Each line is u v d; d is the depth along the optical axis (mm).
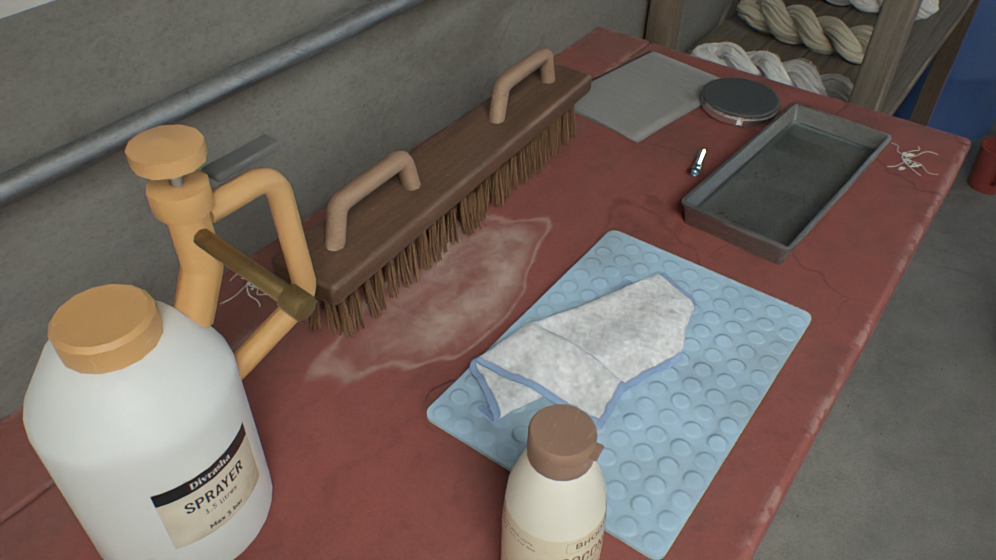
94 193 645
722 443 642
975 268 1974
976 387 1684
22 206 601
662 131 1011
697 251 832
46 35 564
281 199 526
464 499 606
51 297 652
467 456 636
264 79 700
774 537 1415
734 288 782
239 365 561
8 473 619
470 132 844
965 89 2244
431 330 741
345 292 676
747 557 578
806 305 773
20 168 562
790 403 681
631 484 612
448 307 764
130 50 621
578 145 984
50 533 581
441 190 765
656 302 742
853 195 911
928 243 2046
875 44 1161
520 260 818
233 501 526
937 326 1819
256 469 549
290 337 732
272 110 765
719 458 631
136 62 629
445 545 577
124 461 450
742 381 692
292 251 558
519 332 707
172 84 664
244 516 544
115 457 448
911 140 1002
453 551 574
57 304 659
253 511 554
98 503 473
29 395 466
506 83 841
